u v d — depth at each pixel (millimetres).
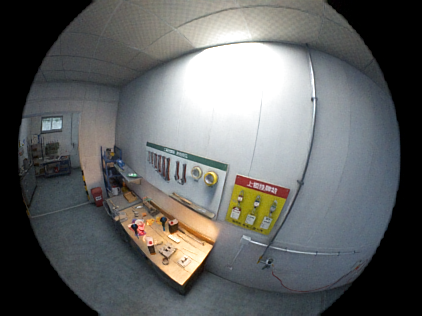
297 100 590
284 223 707
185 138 1093
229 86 823
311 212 590
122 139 1978
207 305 608
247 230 873
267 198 757
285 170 695
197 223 1153
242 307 540
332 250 396
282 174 708
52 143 1417
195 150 1050
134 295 468
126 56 858
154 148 1336
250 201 825
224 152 913
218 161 930
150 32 557
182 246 987
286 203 700
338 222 429
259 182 780
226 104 857
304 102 566
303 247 596
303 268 547
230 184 916
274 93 666
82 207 1454
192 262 807
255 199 804
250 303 588
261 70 676
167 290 756
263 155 767
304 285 457
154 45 778
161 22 457
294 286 541
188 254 897
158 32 582
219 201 961
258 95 726
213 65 860
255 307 494
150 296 564
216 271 1136
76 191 1759
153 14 337
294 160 657
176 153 1148
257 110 748
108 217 1679
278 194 714
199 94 966
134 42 641
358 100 266
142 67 1241
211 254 1124
